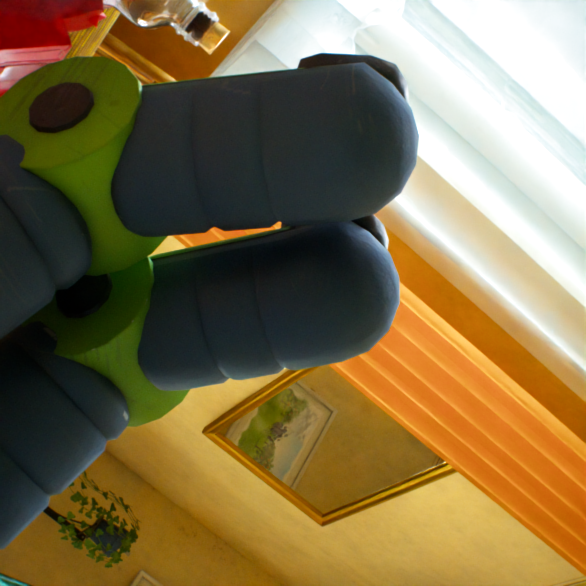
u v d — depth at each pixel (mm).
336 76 88
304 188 87
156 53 2273
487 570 3196
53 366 96
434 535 3188
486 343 2450
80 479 3750
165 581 3755
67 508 3682
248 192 88
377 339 99
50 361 97
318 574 3766
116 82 91
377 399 2460
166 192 89
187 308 97
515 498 2525
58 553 3600
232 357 98
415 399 2391
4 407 95
